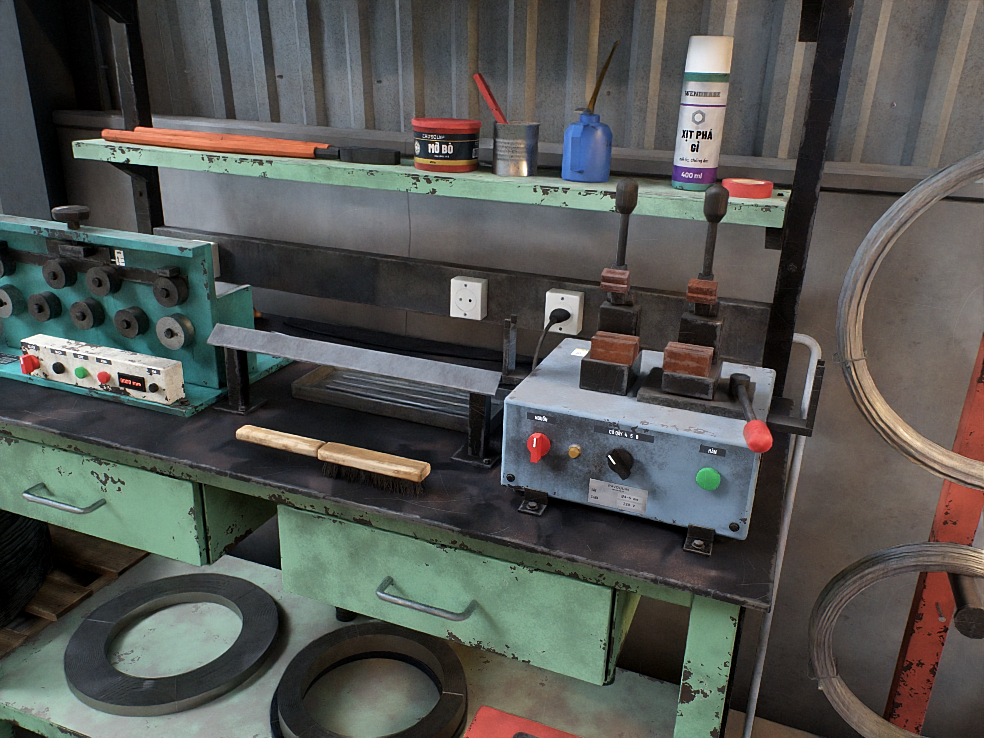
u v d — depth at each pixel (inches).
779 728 68.35
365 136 65.16
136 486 46.32
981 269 52.27
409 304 61.95
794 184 49.18
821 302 56.44
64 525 49.86
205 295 48.22
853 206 53.76
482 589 39.50
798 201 49.41
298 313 73.32
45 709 58.51
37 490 48.88
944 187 39.93
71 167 77.52
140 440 44.62
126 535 48.04
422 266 60.47
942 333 54.30
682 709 37.43
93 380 49.47
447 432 46.83
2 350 55.53
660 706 60.51
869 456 58.67
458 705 56.73
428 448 44.83
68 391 50.58
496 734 51.34
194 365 50.37
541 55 63.42
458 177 49.99
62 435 45.41
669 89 60.92
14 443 49.04
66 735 57.33
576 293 55.93
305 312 73.00
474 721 52.27
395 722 58.18
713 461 35.44
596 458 37.52
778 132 58.77
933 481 57.62
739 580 34.31
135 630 66.50
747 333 53.19
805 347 57.82
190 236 67.61
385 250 67.88
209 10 71.98
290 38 70.78
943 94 54.23
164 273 47.54
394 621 42.35
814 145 48.10
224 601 69.40
